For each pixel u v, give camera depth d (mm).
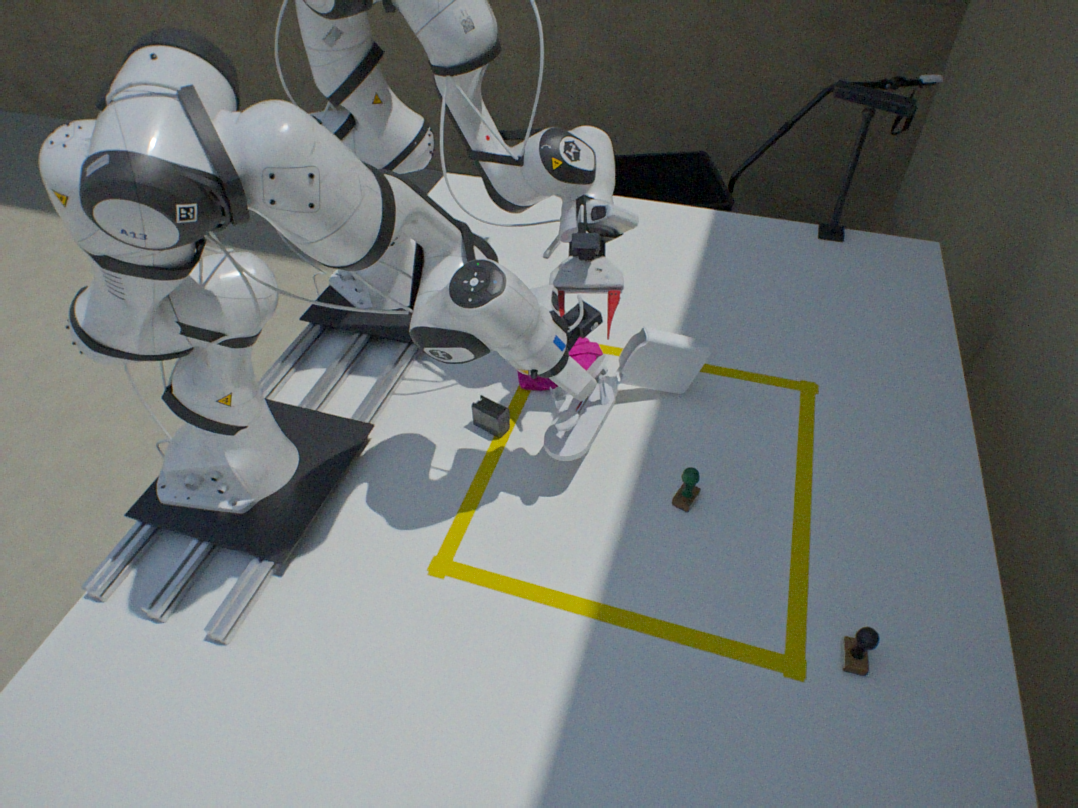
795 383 1304
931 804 792
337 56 1072
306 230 665
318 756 846
